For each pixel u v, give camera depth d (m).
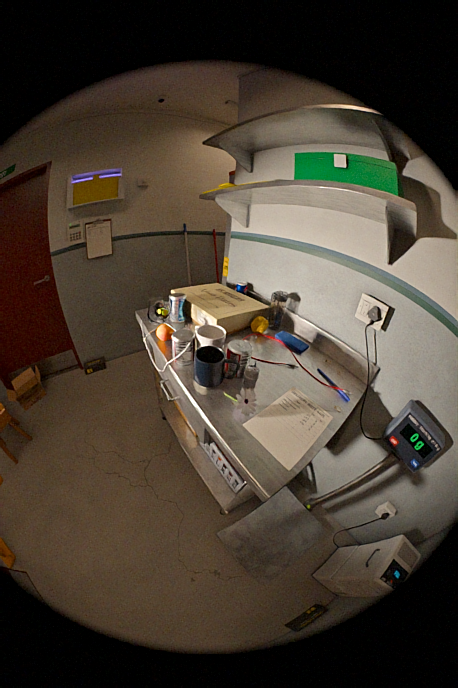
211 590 0.405
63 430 1.133
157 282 1.698
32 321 1.224
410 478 0.307
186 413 0.594
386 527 0.331
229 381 0.511
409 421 0.301
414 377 0.340
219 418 0.414
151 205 1.215
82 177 0.722
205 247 1.734
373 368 0.474
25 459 0.815
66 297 1.268
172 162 1.007
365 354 0.506
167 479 0.990
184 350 0.509
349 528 0.520
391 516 0.314
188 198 1.323
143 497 0.871
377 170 0.114
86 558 0.428
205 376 0.448
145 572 0.467
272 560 0.521
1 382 1.115
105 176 0.801
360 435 0.565
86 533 0.577
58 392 1.430
